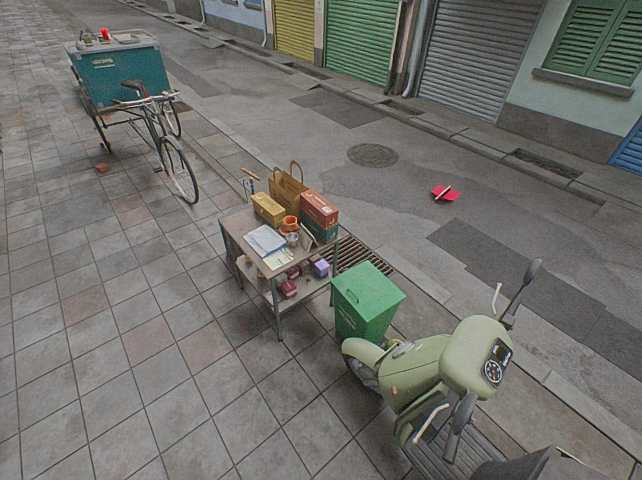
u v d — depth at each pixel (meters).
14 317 2.287
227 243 2.665
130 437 1.733
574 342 2.203
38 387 1.925
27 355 2.074
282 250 1.807
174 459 1.663
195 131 4.695
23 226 3.036
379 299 1.808
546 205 3.421
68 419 1.796
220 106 5.471
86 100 3.611
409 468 1.649
